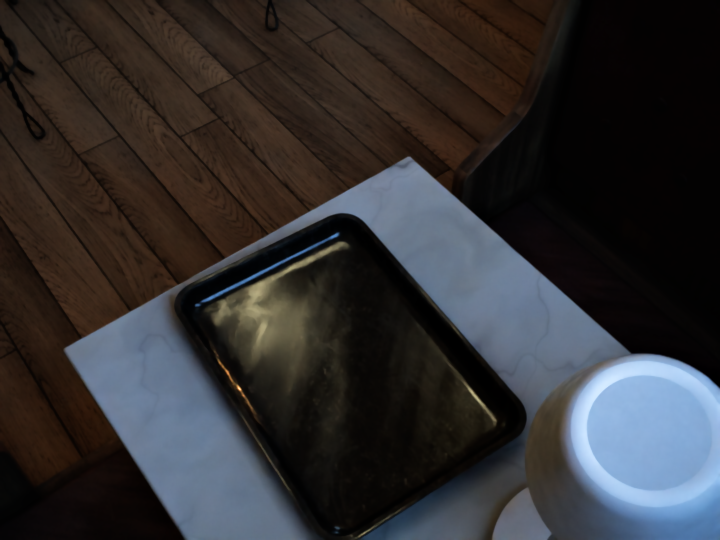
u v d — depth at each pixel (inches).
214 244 86.47
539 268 60.67
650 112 51.97
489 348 43.87
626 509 24.89
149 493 50.61
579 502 26.22
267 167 93.06
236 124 97.28
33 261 85.31
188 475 39.75
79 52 105.44
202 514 38.59
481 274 46.80
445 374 42.81
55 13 110.35
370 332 44.39
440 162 93.31
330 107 98.90
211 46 105.94
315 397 42.08
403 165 51.95
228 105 99.26
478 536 37.87
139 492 50.65
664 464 25.05
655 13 48.02
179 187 91.34
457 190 59.69
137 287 83.22
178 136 96.15
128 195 90.69
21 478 48.90
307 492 38.96
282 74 102.57
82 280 83.80
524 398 42.08
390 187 50.84
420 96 99.94
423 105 98.98
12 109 99.14
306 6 110.83
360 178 91.93
